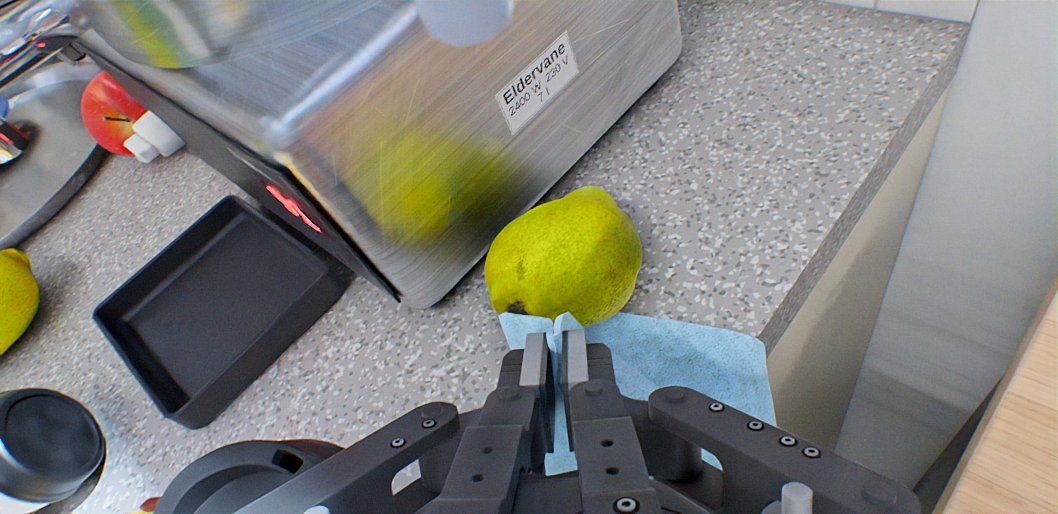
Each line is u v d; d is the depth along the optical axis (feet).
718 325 0.949
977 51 1.195
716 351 0.916
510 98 0.955
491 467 0.396
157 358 1.235
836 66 1.177
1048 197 1.349
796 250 0.983
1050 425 0.834
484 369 1.023
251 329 1.206
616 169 1.188
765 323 0.929
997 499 0.804
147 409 1.184
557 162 1.112
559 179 1.216
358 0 0.794
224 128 0.821
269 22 0.788
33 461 1.008
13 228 1.674
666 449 0.475
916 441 2.639
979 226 1.527
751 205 1.055
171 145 1.289
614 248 0.882
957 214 1.540
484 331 1.065
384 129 0.820
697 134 1.180
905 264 1.803
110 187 1.675
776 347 1.053
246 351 1.098
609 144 1.231
